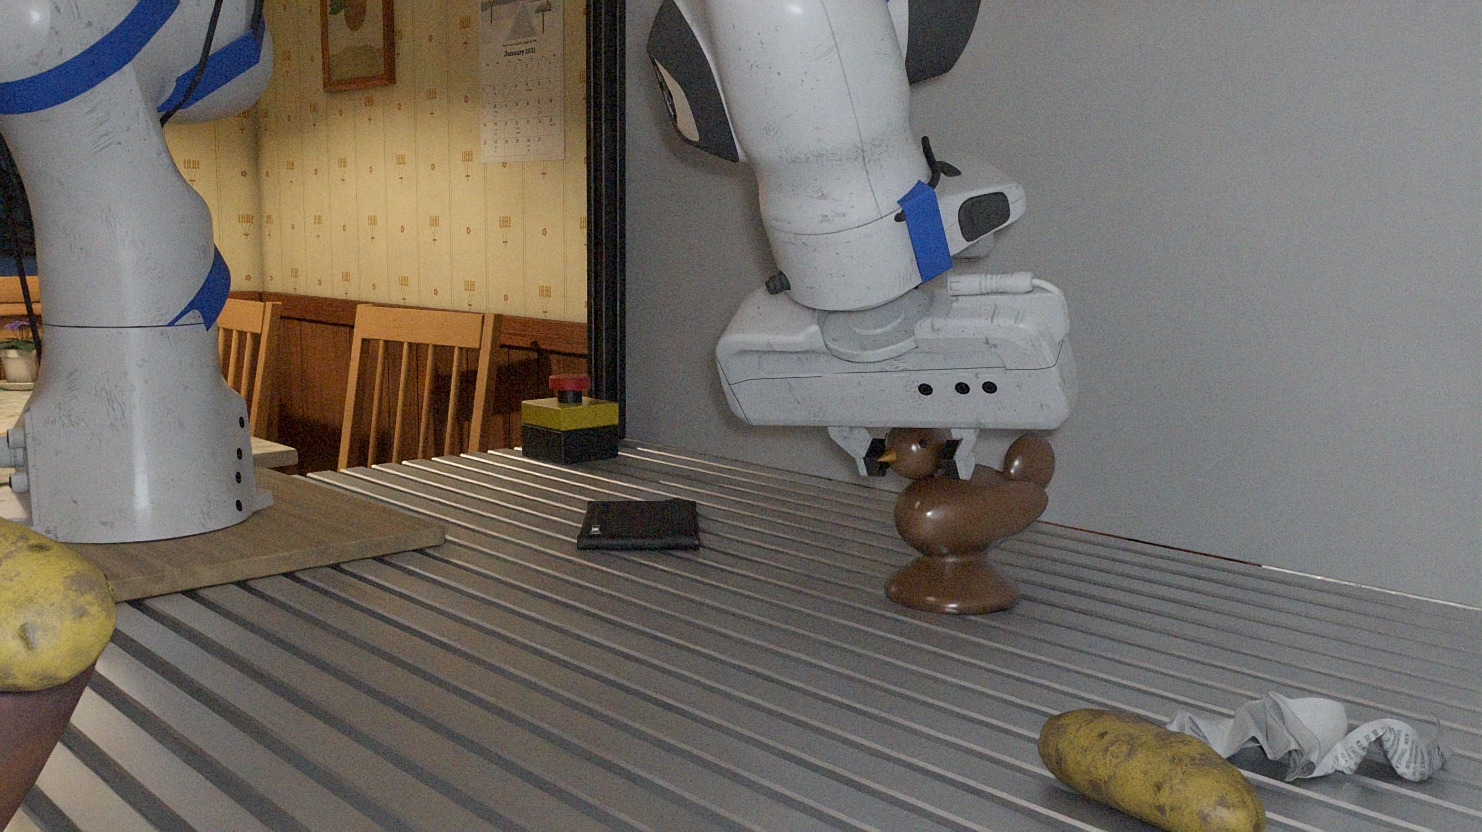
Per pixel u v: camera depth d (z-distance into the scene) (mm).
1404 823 511
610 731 591
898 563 895
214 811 506
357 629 734
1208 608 800
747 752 570
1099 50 954
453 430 2582
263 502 972
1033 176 1004
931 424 735
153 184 853
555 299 2535
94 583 326
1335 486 859
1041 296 671
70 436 861
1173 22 911
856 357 705
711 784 537
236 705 617
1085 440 992
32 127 811
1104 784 503
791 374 750
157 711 608
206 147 3301
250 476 957
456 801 535
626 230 1366
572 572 859
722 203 1257
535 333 2571
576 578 845
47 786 527
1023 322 671
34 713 355
